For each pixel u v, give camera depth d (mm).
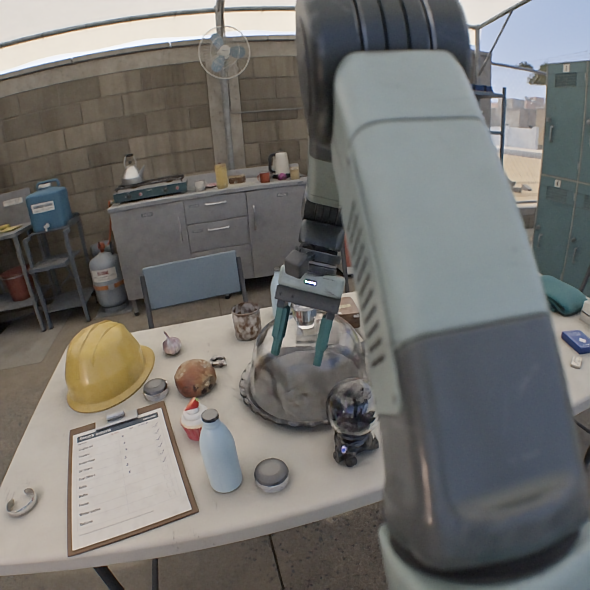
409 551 135
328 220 525
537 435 123
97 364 793
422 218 145
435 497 121
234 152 3437
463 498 118
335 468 634
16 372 2322
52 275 3132
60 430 736
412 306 137
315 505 569
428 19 167
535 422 124
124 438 710
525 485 118
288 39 3119
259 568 1153
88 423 759
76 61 2682
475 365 130
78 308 3285
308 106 211
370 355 185
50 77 2678
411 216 145
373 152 155
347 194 186
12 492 574
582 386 744
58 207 2701
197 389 822
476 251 141
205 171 3439
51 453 673
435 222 145
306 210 517
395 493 146
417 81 163
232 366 943
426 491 123
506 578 107
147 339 1094
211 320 1181
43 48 2522
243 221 2971
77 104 2848
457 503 117
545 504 108
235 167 3497
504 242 142
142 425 746
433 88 162
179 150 3287
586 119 2108
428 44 170
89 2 2212
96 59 2745
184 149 3296
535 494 114
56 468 637
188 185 3256
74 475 617
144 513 550
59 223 2745
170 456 667
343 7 164
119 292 3087
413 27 166
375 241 152
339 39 167
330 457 658
